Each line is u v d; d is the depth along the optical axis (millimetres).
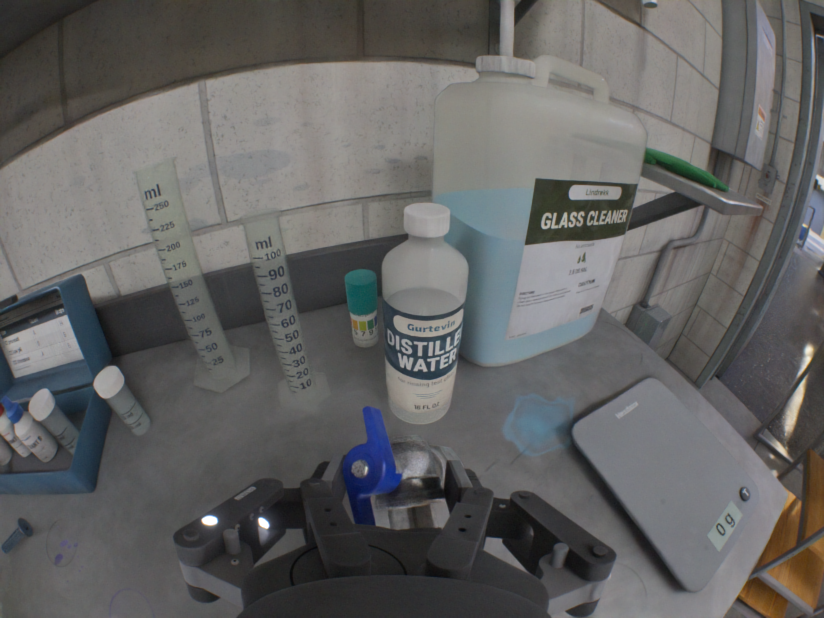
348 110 376
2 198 197
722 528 162
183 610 146
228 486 249
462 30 350
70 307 244
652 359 380
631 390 317
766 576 345
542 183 247
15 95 139
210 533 74
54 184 245
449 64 378
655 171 329
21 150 188
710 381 1400
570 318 369
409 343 253
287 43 295
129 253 354
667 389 312
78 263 318
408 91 386
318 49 314
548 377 364
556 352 399
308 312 468
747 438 1034
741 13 318
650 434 266
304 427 310
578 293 347
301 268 425
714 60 495
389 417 324
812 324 1799
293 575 66
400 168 450
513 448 291
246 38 272
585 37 397
